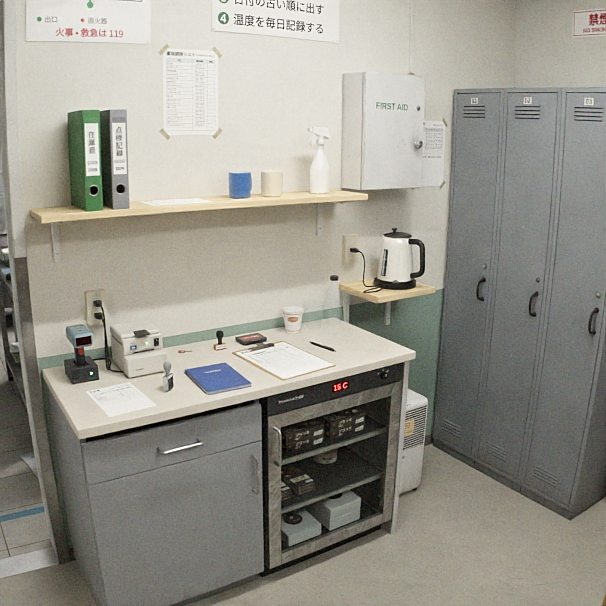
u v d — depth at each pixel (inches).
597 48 102.01
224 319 94.43
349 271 105.77
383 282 101.84
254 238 94.27
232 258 92.94
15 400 144.40
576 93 88.11
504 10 113.64
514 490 109.18
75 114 70.99
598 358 91.21
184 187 86.29
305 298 101.92
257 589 84.44
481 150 106.09
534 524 98.45
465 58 110.35
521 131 98.18
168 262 87.42
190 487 74.12
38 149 74.18
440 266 117.84
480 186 107.52
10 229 75.58
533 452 104.17
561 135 91.74
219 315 93.81
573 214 92.09
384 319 112.42
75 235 79.26
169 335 89.93
